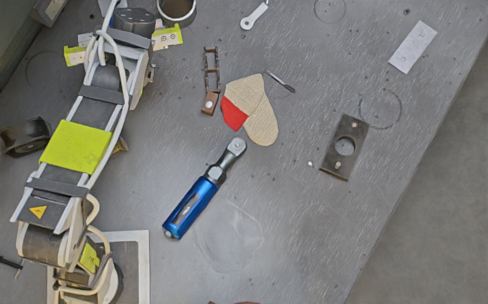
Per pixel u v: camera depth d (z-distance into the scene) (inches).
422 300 89.64
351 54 58.21
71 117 41.62
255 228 55.96
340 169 55.70
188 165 56.85
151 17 45.60
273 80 57.93
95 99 42.62
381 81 57.80
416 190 91.91
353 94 57.65
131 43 44.08
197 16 58.90
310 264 55.45
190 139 57.20
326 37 58.47
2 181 56.82
